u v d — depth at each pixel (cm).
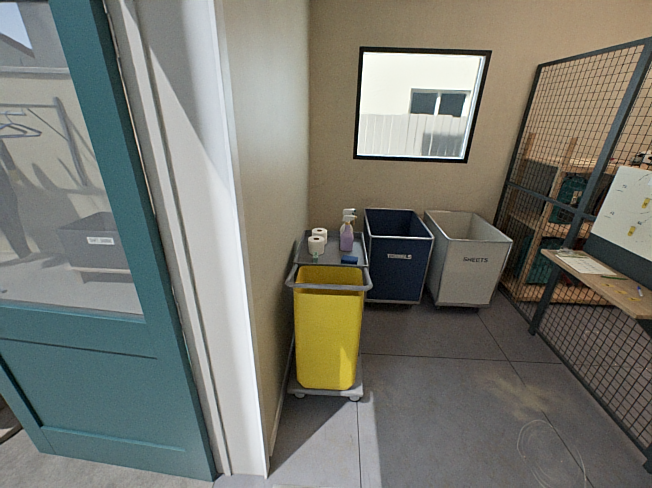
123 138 75.8
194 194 86.2
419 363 218.6
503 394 196.4
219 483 144.6
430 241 239.6
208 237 92.0
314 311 148.8
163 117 77.4
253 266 110.7
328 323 151.8
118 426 136.5
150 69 72.7
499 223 310.3
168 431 133.0
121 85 73.5
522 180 302.3
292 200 197.1
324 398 189.4
